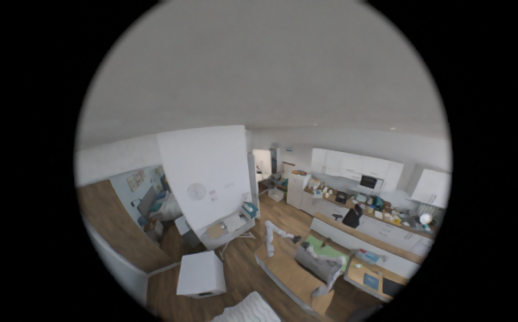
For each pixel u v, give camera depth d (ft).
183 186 3.842
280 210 9.715
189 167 3.932
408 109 0.544
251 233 7.146
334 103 1.183
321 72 0.518
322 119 3.024
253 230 7.447
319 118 2.856
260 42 0.304
